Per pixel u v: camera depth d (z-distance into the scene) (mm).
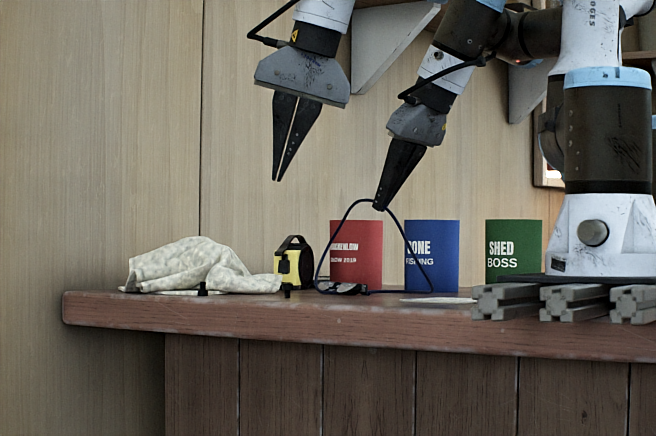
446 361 1429
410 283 1673
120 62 1671
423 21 2048
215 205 1837
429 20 2056
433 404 1438
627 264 1132
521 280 1141
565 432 1336
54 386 1569
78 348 1606
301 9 1319
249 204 1903
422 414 1446
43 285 1556
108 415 1649
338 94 1336
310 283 1749
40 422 1547
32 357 1538
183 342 1673
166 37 1747
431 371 1440
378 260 1749
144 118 1711
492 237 1599
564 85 1201
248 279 1563
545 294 1011
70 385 1592
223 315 1408
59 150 1579
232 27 1868
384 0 2045
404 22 2061
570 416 1333
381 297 1497
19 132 1522
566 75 1194
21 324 1524
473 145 2490
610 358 1129
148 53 1716
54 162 1572
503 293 1028
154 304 1473
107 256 1652
